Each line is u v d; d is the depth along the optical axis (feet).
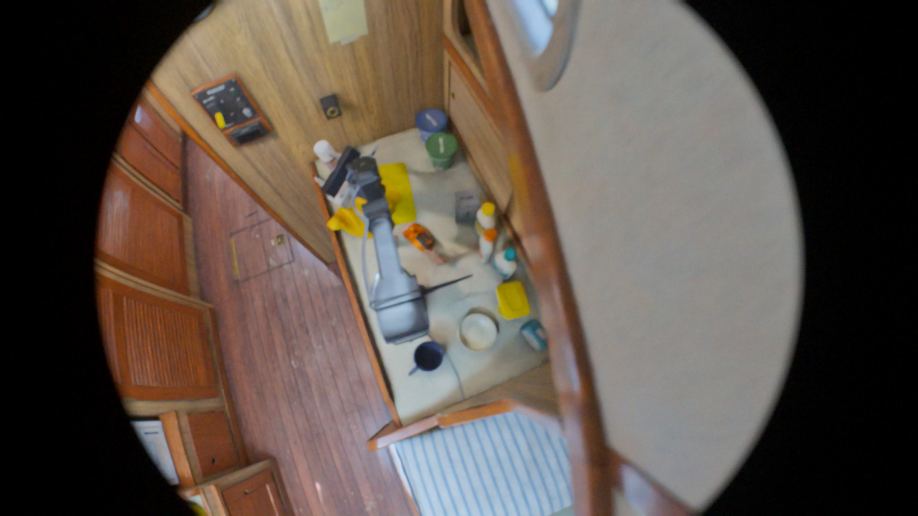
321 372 5.456
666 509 0.452
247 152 3.065
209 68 2.140
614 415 0.724
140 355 3.562
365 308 3.018
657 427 0.510
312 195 4.138
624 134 0.485
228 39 2.016
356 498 4.780
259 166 3.305
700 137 0.315
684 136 0.342
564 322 0.906
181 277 5.395
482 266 3.177
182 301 4.942
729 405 0.320
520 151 1.113
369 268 3.154
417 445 2.701
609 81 0.492
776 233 0.234
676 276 0.413
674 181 0.381
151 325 3.970
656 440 0.516
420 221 3.338
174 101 2.211
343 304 5.873
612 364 0.703
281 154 3.296
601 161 0.594
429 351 2.876
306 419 5.184
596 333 0.788
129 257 4.186
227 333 5.643
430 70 3.100
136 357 3.472
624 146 0.493
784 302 0.231
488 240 2.779
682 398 0.426
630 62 0.416
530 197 1.056
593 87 0.556
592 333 0.819
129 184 4.535
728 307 0.315
